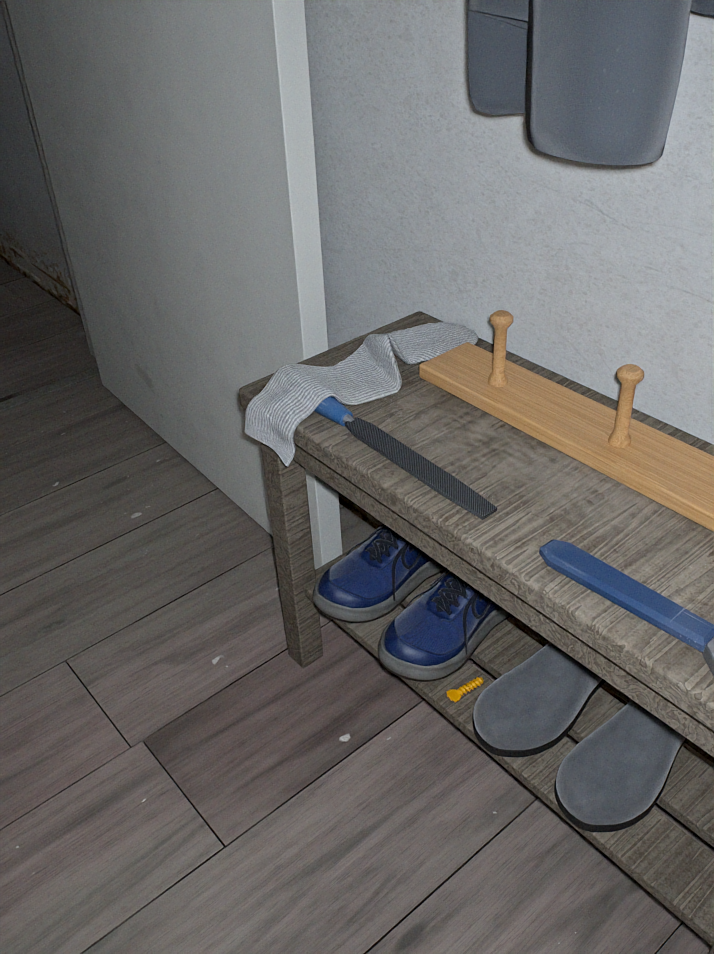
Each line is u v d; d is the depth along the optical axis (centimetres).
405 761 110.6
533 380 94.4
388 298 119.8
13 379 195.0
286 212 101.9
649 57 59.6
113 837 103.7
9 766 112.3
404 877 98.3
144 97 119.1
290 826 103.9
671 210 81.0
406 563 110.2
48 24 135.1
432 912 95.0
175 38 106.2
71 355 203.2
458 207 102.2
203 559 143.4
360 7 101.0
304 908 95.9
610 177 84.6
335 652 125.8
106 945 93.5
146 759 112.4
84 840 103.5
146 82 116.8
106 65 124.5
